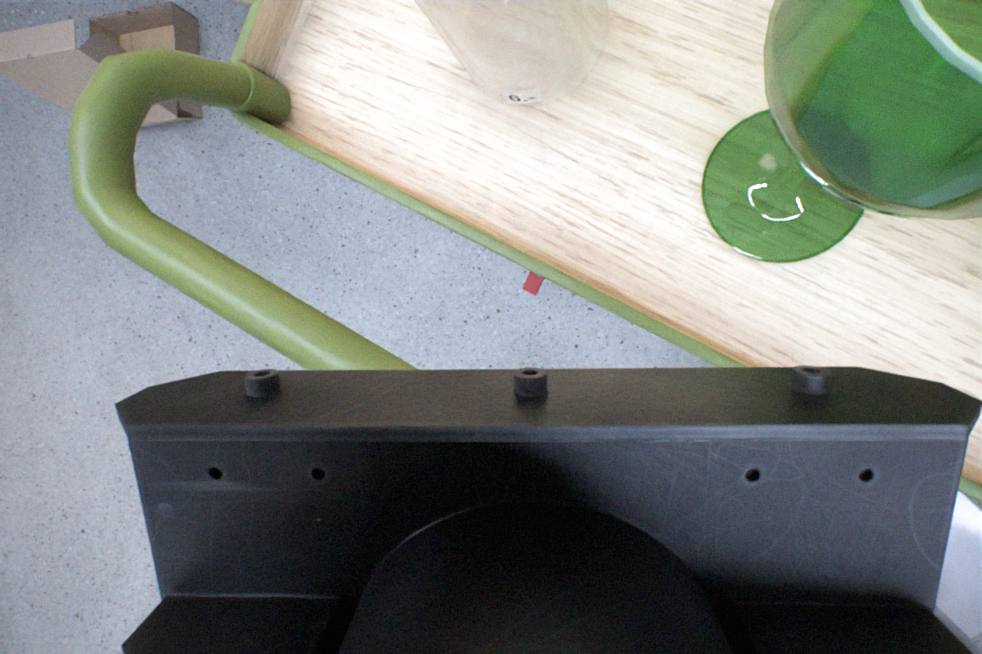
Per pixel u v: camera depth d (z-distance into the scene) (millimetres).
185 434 63
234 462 74
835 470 71
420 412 66
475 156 272
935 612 730
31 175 1502
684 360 1090
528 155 265
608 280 258
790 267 238
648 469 72
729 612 77
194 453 74
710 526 74
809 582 75
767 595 76
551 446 72
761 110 239
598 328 1130
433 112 277
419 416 65
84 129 209
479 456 72
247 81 266
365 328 1263
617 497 73
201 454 74
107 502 1478
